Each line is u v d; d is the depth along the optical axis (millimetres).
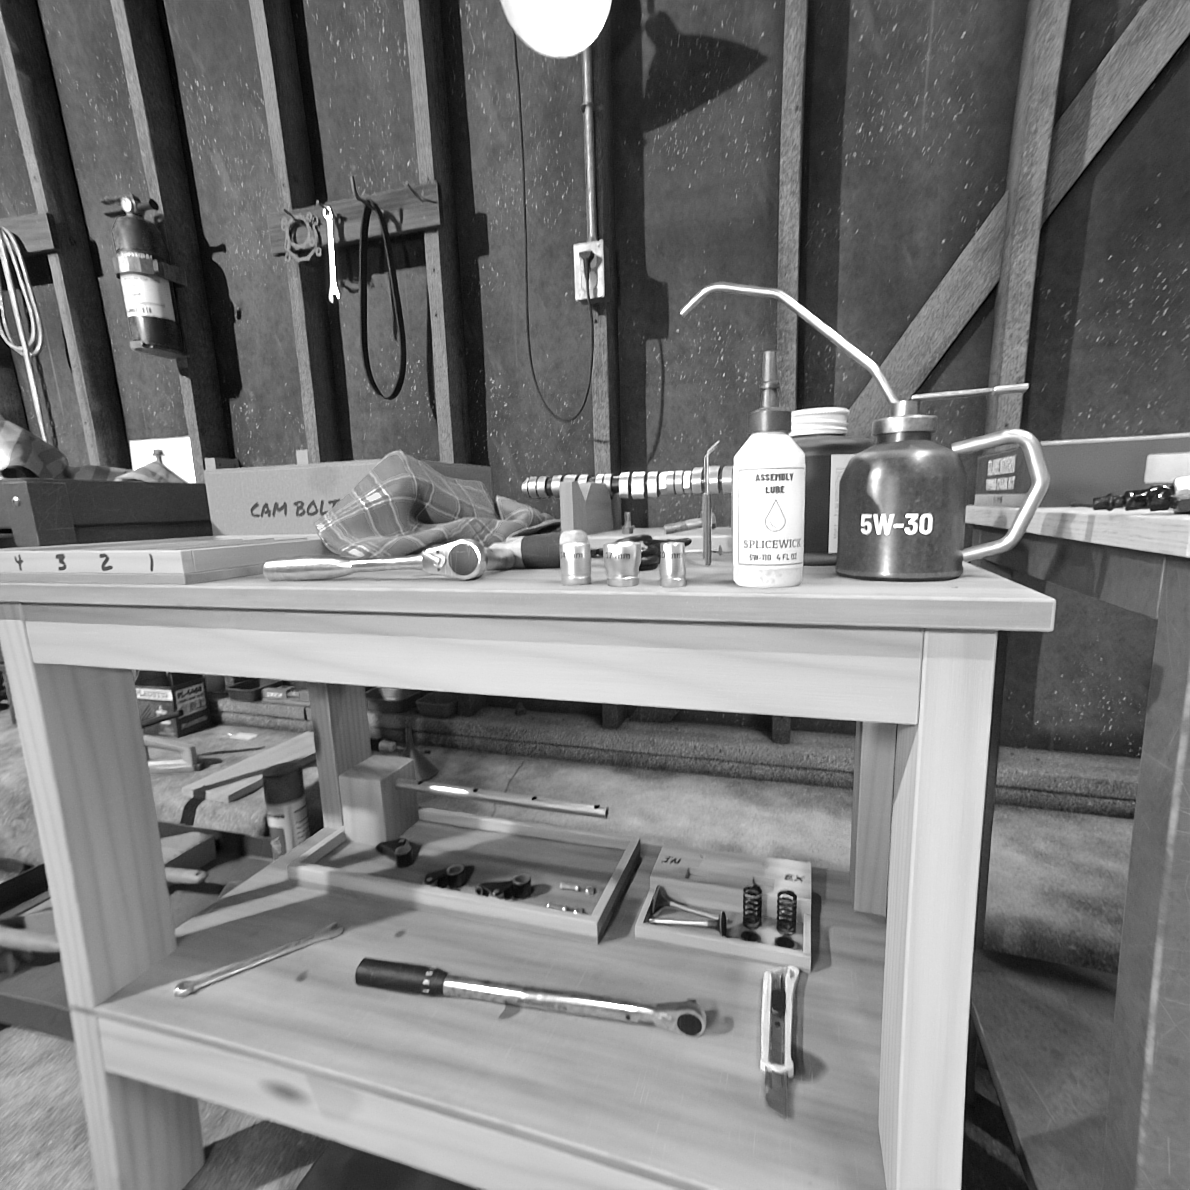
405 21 1390
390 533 688
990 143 1188
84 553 538
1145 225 1146
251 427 1819
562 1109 543
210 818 1373
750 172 1315
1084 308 1190
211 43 1638
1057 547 498
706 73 1308
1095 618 1271
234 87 1640
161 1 1659
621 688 431
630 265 1421
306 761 1577
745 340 1376
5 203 1937
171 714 1528
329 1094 594
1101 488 546
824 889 834
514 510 803
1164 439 528
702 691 414
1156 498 353
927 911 394
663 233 1388
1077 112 1129
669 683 419
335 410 1713
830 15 1228
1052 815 1223
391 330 1630
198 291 1759
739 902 780
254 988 693
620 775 1461
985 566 727
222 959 739
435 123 1434
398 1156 580
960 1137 414
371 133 1550
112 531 768
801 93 1192
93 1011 680
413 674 481
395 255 1590
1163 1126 371
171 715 1528
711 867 827
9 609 607
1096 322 1189
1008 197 1174
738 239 1344
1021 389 381
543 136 1428
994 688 747
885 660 376
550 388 1530
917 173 1230
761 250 1334
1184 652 332
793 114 1201
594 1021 633
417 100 1412
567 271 1466
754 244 1336
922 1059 412
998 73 1168
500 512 811
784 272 1252
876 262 1276
